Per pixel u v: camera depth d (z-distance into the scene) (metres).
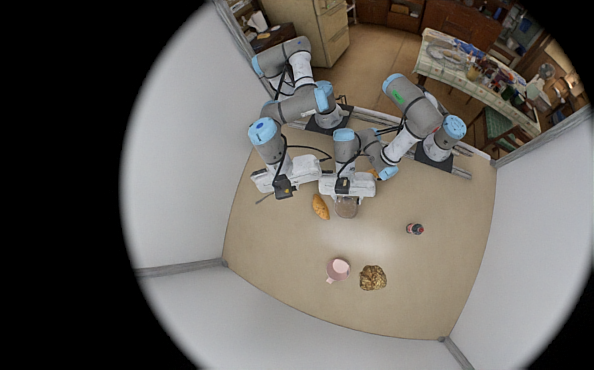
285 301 0.608
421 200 0.692
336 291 0.622
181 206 0.374
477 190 0.695
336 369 0.303
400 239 0.663
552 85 1.312
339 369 0.306
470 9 1.094
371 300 0.612
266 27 0.971
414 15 1.684
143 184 0.194
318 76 1.796
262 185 0.430
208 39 0.229
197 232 0.470
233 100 0.501
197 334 0.173
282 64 0.364
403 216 0.681
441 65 0.921
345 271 0.634
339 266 0.639
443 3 1.191
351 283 0.630
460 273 0.621
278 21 1.035
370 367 0.340
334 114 0.667
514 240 0.457
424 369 0.332
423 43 0.985
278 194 0.380
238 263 0.641
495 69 0.955
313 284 0.629
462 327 0.499
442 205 0.686
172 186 0.320
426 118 0.342
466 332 0.454
